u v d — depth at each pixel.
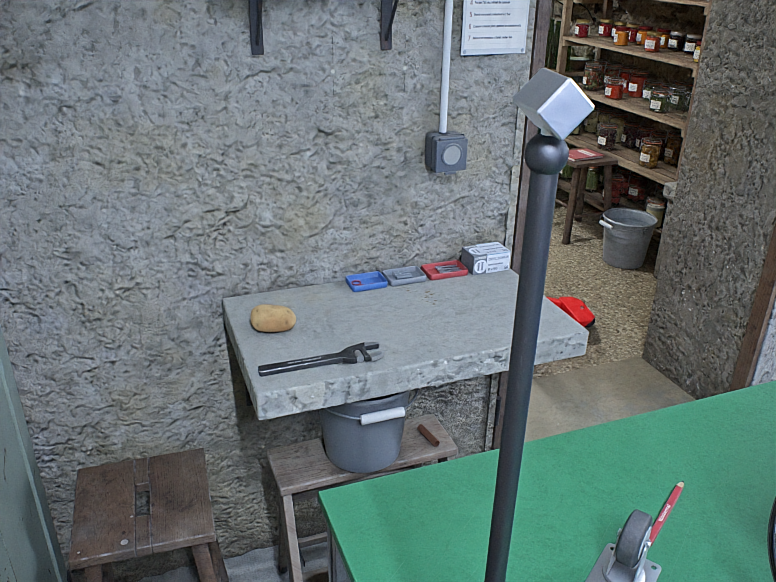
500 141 1.674
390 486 1.128
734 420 1.293
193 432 1.721
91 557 1.344
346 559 0.993
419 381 1.368
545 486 1.131
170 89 1.379
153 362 1.603
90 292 1.477
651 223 3.707
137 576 1.849
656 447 1.222
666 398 2.642
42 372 1.523
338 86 1.476
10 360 1.491
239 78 1.417
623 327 3.132
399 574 0.969
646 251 3.692
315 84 1.457
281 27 1.398
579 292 3.440
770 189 2.188
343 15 1.432
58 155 1.349
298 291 1.619
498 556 0.590
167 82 1.372
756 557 0.999
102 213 1.427
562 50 4.281
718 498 1.108
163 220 1.477
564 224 4.267
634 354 2.926
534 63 1.661
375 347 1.392
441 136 1.555
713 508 1.088
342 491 1.116
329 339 1.427
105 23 1.292
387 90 1.519
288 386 1.275
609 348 2.967
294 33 1.408
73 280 1.466
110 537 1.389
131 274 1.494
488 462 1.183
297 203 1.562
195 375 1.654
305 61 1.434
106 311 1.505
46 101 1.305
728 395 1.366
